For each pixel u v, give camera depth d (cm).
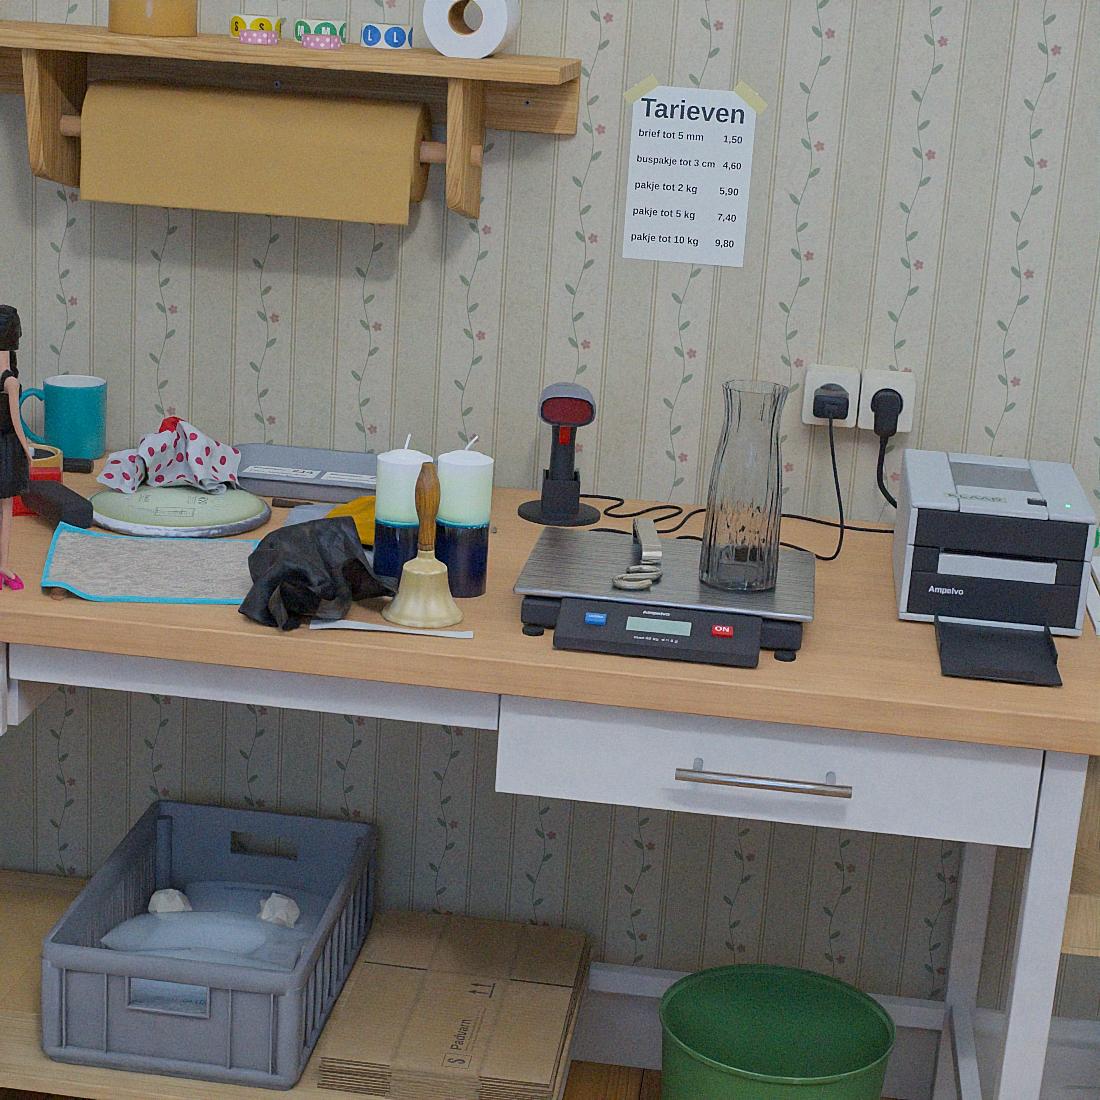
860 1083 233.8
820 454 265.5
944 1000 275.0
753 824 279.6
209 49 239.9
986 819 204.7
